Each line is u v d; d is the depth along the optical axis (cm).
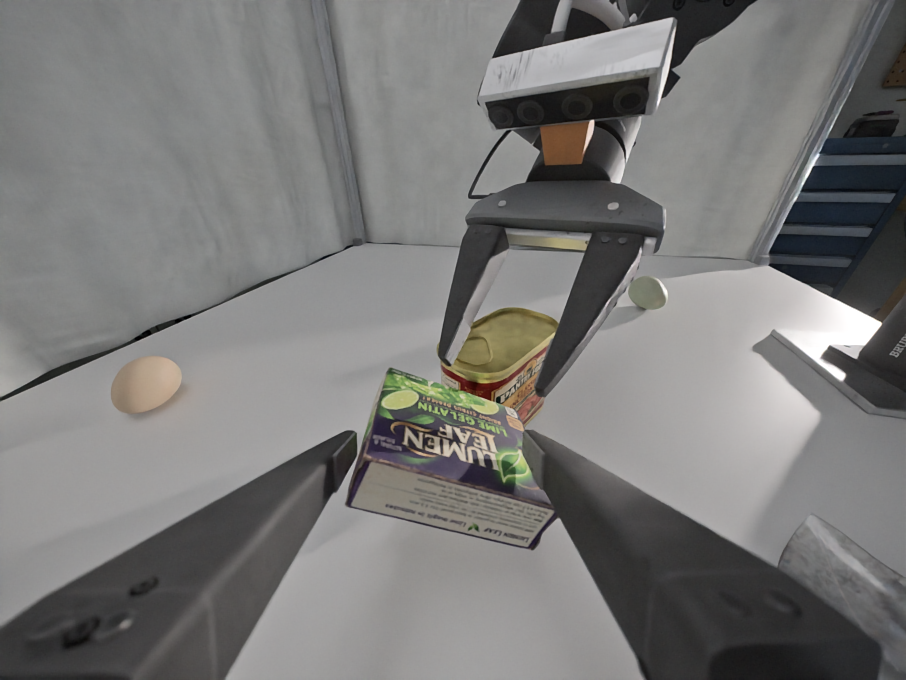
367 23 61.9
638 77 13.2
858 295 136.7
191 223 44.7
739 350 34.8
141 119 37.9
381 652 13.9
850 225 92.2
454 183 72.4
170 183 41.6
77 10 31.8
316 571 16.8
